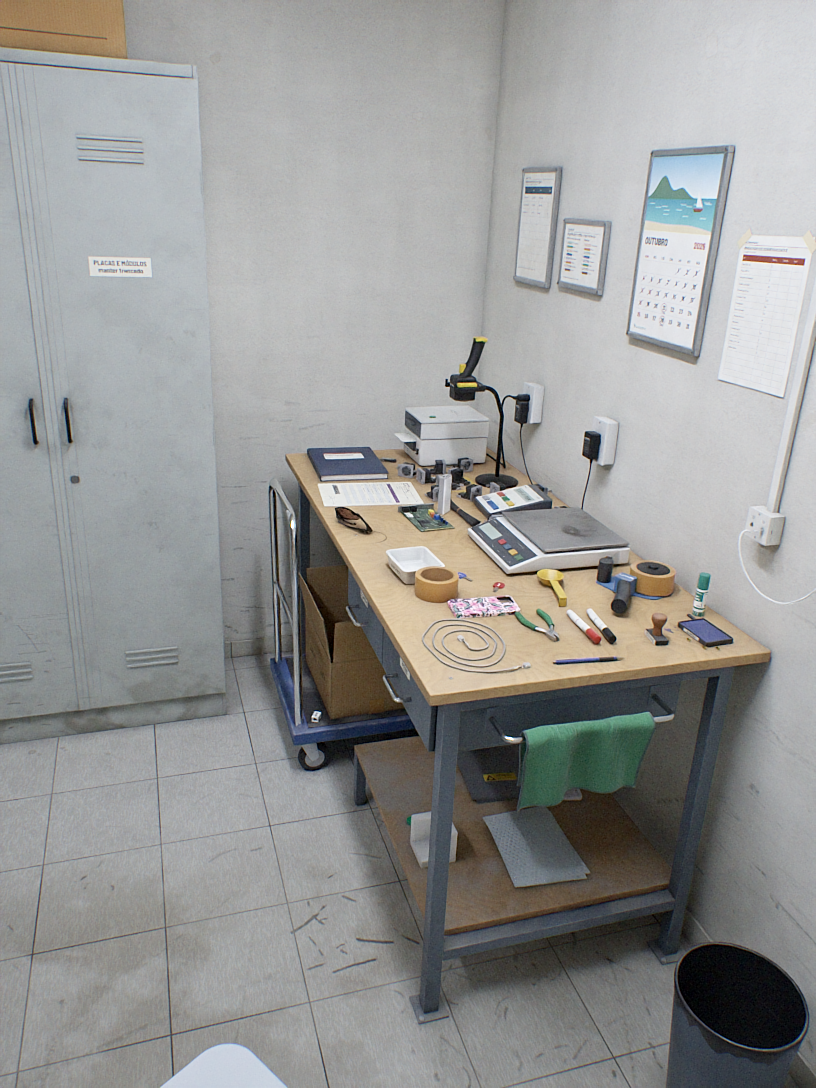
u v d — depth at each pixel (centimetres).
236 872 230.9
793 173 165.1
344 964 205.0
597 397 240.5
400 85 278.7
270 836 244.1
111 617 271.8
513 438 296.7
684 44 193.7
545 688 165.2
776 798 182.3
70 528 257.8
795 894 179.1
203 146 268.6
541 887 203.5
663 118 202.8
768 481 177.3
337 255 292.3
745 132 176.8
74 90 218.0
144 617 275.0
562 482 264.3
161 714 292.0
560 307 257.5
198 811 252.7
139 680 282.6
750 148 175.7
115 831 243.7
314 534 327.7
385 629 185.2
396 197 291.1
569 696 176.3
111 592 268.8
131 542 264.8
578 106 239.4
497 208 295.8
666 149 199.7
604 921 199.6
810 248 162.0
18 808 251.1
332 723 267.4
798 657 172.8
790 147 165.4
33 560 258.1
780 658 177.8
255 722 295.7
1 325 232.5
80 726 284.9
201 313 246.2
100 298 237.1
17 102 215.3
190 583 275.3
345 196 286.2
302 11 263.2
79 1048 183.1
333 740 287.9
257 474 312.3
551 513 233.6
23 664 268.5
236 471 309.6
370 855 238.7
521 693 163.9
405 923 217.1
